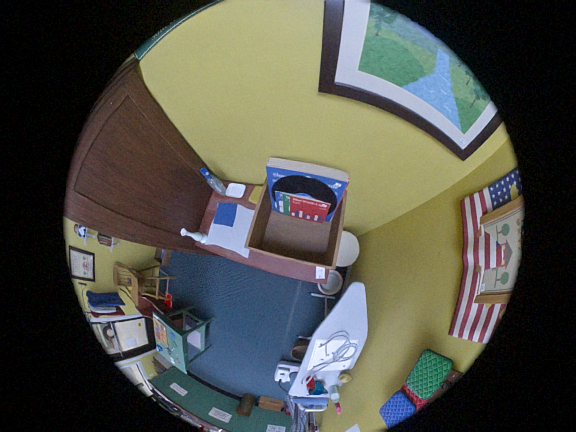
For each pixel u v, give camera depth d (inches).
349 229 53.15
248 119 15.56
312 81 9.34
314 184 21.80
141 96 6.20
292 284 60.14
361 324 25.56
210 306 56.91
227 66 7.73
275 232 30.38
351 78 7.73
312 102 11.83
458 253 10.65
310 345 24.74
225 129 17.70
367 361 19.77
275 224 30.85
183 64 5.71
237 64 7.66
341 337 24.93
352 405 10.43
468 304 5.32
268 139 19.00
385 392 7.76
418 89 5.45
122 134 6.65
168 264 62.05
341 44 4.69
